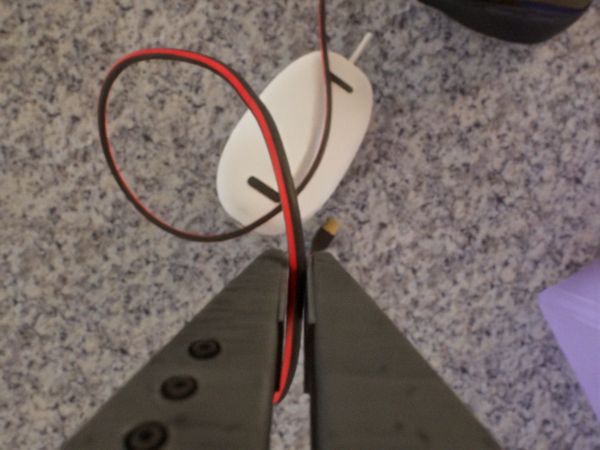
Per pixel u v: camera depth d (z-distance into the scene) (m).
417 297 0.301
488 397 0.312
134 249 0.285
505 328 0.307
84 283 0.285
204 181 0.283
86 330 0.289
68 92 0.272
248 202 0.223
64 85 0.272
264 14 0.275
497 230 0.299
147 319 0.291
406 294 0.300
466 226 0.297
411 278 0.299
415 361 0.066
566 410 0.316
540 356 0.311
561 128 0.294
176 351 0.065
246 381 0.060
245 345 0.067
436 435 0.053
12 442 0.294
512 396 0.313
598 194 0.301
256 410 0.055
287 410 0.303
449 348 0.306
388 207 0.293
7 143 0.273
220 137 0.281
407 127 0.288
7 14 0.266
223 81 0.278
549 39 0.288
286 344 0.104
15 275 0.282
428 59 0.284
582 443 0.320
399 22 0.280
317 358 0.068
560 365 0.312
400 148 0.289
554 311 0.289
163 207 0.283
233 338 0.069
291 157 0.236
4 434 0.293
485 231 0.299
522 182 0.297
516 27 0.272
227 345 0.067
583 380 0.306
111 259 0.285
